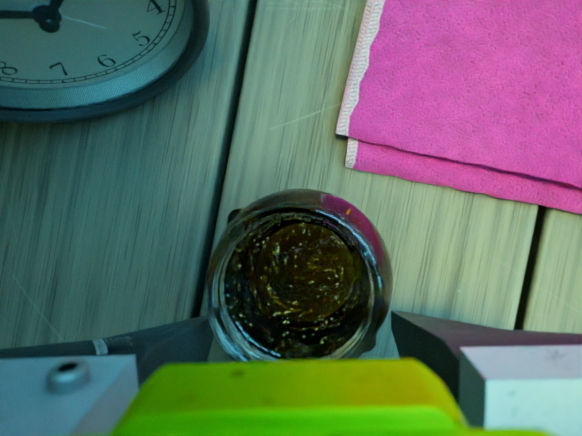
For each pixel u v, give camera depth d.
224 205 0.182
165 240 0.184
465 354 0.073
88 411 0.060
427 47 0.165
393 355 0.177
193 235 0.183
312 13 0.178
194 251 0.183
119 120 0.185
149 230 0.184
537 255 0.174
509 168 0.160
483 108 0.163
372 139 0.168
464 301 0.175
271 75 0.180
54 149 0.187
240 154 0.181
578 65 0.160
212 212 0.187
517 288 0.173
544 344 0.081
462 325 0.102
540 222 0.176
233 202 0.182
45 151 0.187
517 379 0.065
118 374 0.070
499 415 0.065
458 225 0.175
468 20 0.164
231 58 0.181
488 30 0.163
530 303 0.174
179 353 0.101
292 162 0.179
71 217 0.187
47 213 0.188
